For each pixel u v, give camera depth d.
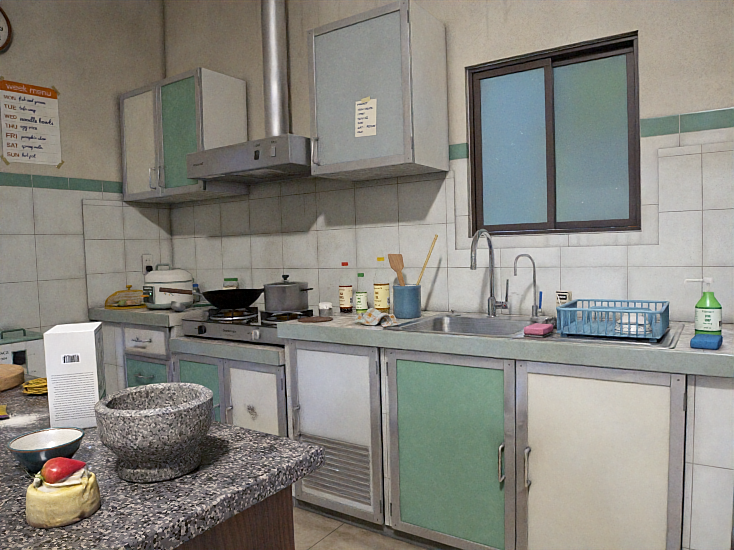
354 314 2.439
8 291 2.706
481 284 2.339
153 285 2.856
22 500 0.641
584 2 2.035
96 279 3.096
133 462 0.689
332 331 2.061
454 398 1.822
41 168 2.839
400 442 1.955
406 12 2.082
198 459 0.740
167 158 2.975
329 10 2.710
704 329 1.579
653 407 1.478
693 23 1.837
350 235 2.712
